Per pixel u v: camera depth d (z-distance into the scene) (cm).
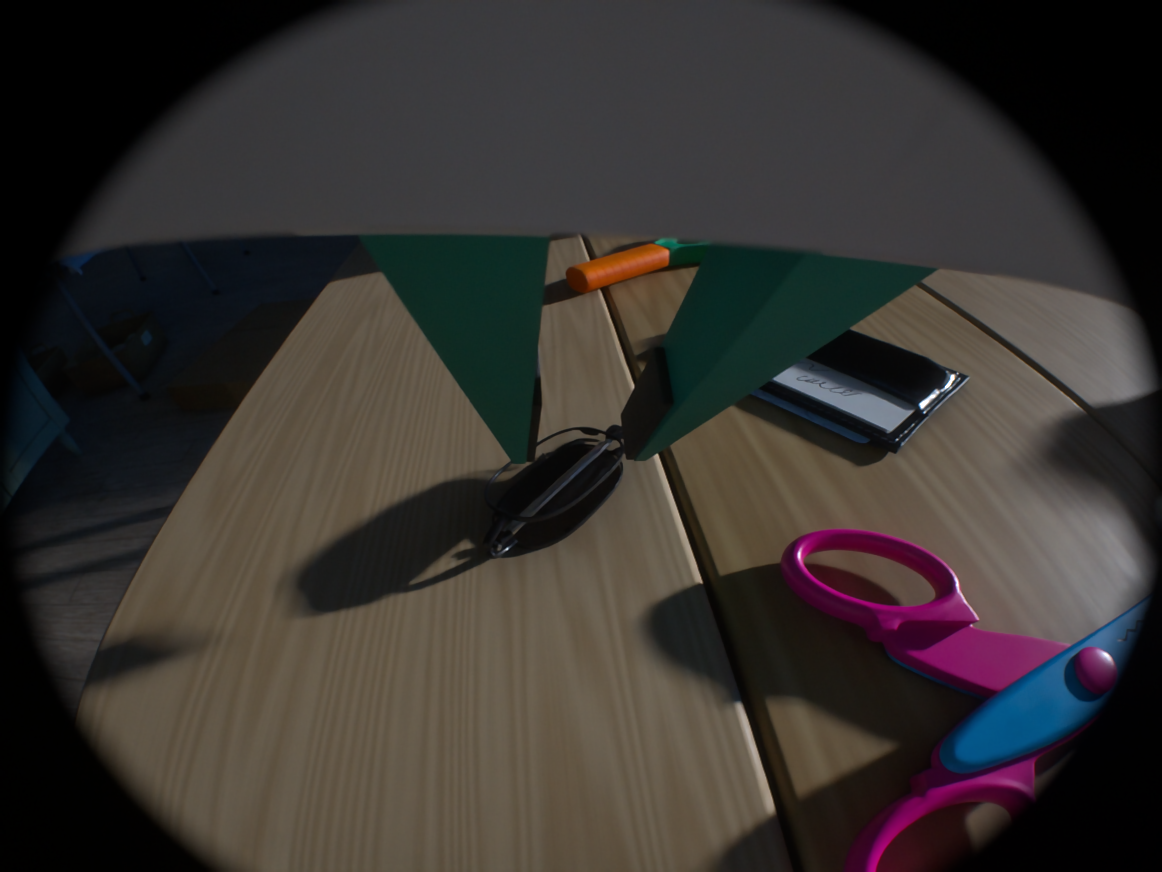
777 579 12.5
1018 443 15.7
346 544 14.3
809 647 11.1
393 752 9.9
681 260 28.3
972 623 10.2
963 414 17.0
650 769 9.4
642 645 11.4
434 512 15.0
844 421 16.5
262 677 11.2
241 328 176.3
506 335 6.1
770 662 10.9
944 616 10.3
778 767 9.3
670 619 11.9
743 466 15.7
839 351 19.0
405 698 10.8
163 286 263.0
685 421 9.5
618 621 11.9
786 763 9.3
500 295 5.3
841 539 12.3
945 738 8.4
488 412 8.4
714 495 14.9
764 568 12.8
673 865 8.1
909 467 15.2
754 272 5.9
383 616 12.4
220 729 10.2
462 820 8.8
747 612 11.9
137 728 10.1
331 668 11.4
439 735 10.1
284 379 21.8
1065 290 25.0
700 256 28.4
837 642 11.1
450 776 9.5
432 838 8.6
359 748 9.9
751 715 10.5
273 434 18.7
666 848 8.3
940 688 10.0
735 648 11.4
